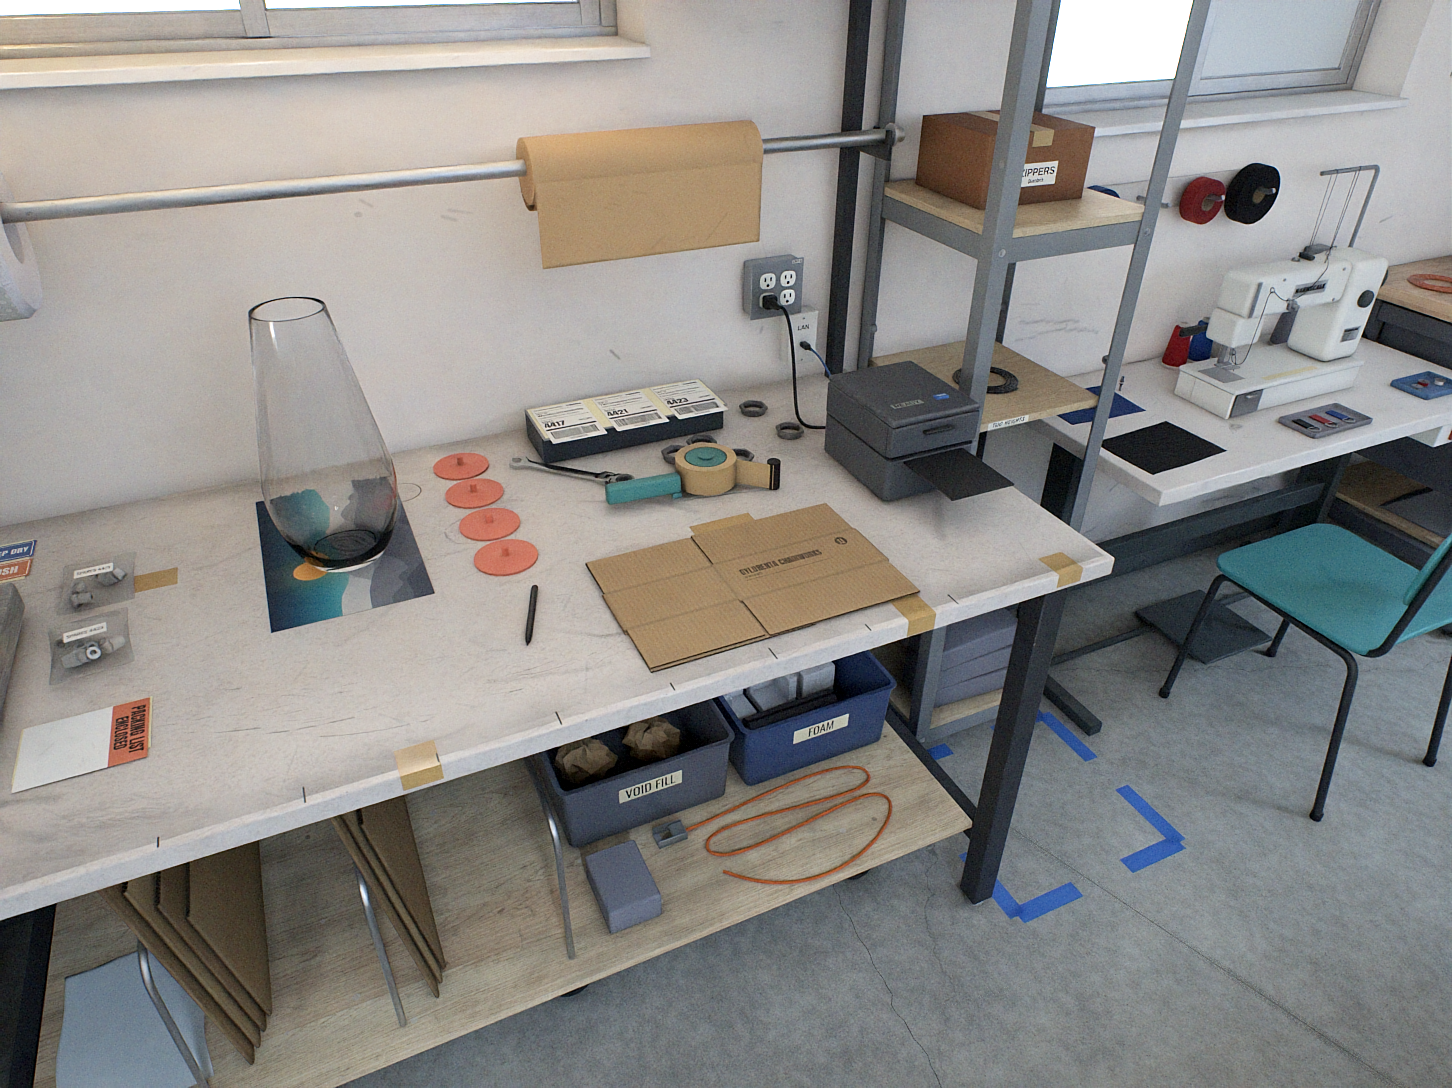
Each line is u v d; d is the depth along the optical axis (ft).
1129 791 7.596
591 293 6.050
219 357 5.313
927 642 7.155
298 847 6.167
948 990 6.188
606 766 6.569
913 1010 6.073
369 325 5.570
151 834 3.507
